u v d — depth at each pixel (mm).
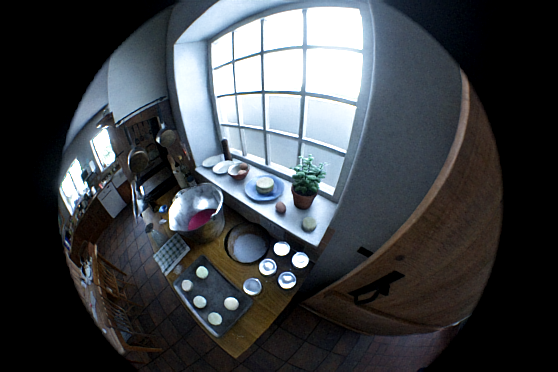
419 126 131
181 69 419
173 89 502
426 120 114
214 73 574
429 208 98
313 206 643
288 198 678
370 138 212
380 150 211
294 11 159
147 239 1524
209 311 430
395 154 194
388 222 281
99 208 1188
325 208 634
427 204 100
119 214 1797
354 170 274
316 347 787
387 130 180
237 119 730
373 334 602
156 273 1193
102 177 1334
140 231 1602
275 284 549
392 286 203
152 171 1189
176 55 319
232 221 788
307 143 579
